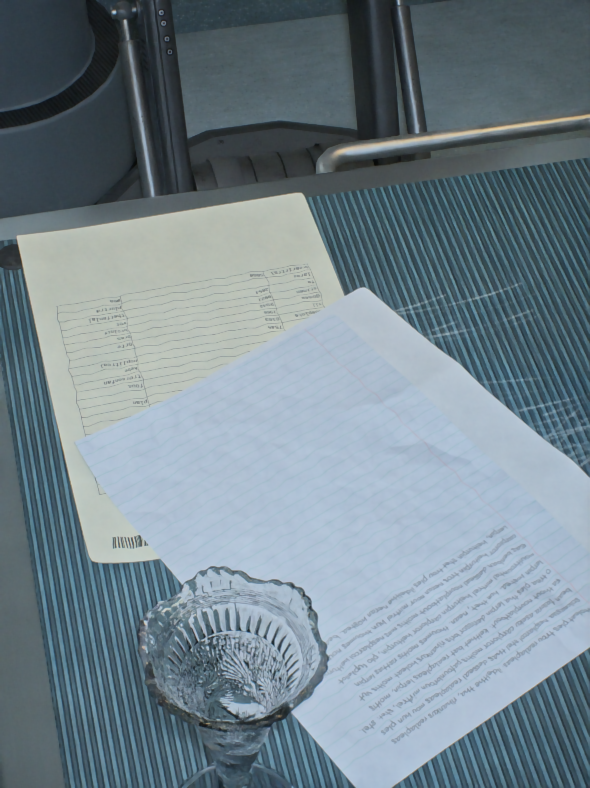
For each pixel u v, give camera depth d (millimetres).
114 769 884
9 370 1074
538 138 2560
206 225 1168
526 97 2627
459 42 2720
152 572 970
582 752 896
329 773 885
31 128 2253
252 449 1028
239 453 1026
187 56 2681
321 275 1136
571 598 961
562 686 924
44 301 1114
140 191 2088
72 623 945
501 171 1214
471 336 1102
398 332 1102
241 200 1194
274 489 1007
